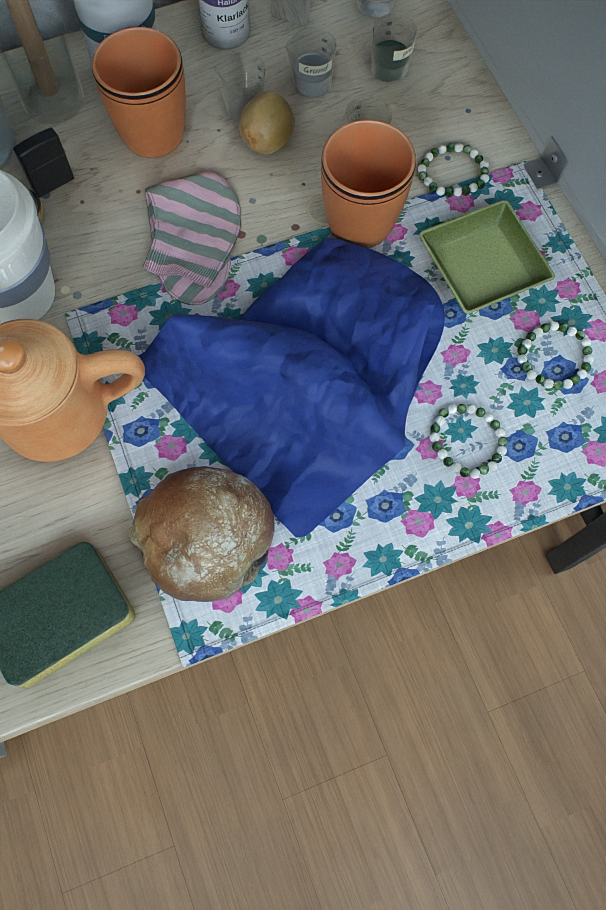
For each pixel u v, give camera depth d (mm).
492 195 714
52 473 626
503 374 655
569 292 681
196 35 777
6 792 1340
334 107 749
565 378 654
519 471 627
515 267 683
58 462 629
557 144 699
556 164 709
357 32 780
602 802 1341
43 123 740
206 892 1292
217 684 1401
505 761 1362
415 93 755
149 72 707
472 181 719
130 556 604
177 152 730
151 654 580
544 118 705
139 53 689
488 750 1367
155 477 623
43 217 702
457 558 603
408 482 623
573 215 710
